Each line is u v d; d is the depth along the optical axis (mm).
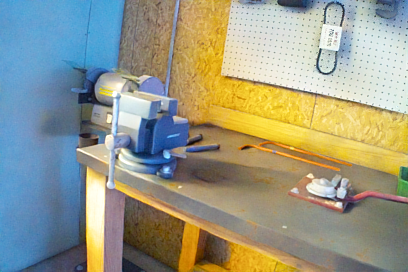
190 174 887
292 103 1353
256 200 778
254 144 1303
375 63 1121
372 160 1190
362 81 1159
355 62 1161
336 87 1217
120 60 1841
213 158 1053
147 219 1920
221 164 1005
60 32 1479
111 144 774
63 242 1832
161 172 832
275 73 1342
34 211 1609
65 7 1457
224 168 973
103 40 1722
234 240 735
